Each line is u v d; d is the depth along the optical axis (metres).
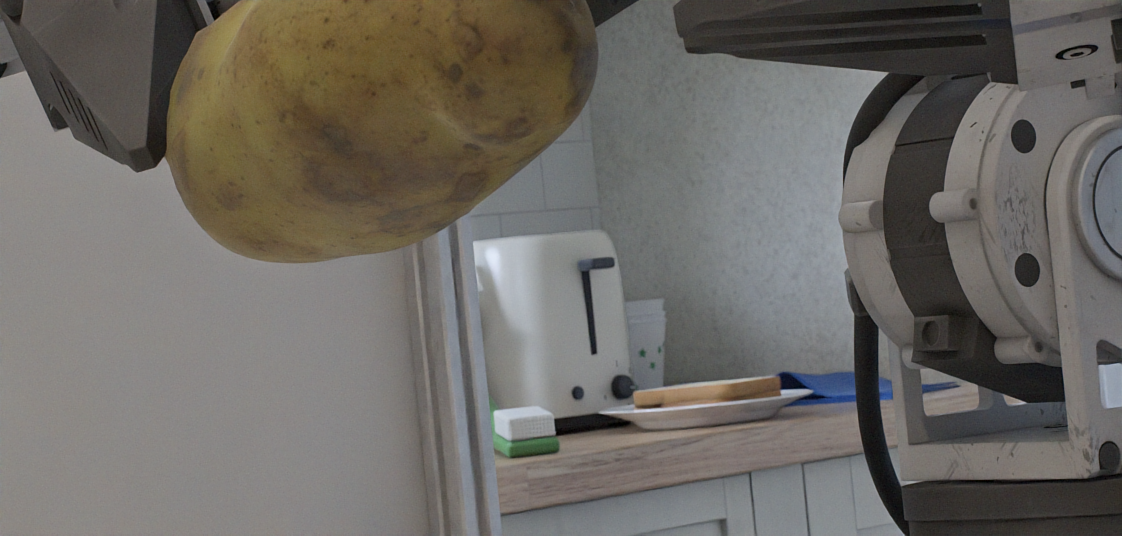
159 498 1.123
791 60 0.619
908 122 0.875
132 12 0.654
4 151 1.088
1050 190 0.842
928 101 0.876
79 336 1.104
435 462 1.208
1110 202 0.843
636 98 3.581
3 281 1.083
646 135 3.574
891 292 0.875
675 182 3.550
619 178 3.605
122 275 1.119
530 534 2.667
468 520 1.200
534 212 3.547
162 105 0.644
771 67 3.449
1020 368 0.861
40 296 1.094
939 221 0.847
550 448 2.683
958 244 0.846
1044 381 0.865
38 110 1.099
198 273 1.143
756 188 3.473
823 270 3.418
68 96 0.658
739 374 3.505
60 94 0.666
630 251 3.601
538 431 2.683
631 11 3.578
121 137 0.631
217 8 0.695
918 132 0.868
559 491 2.638
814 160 3.417
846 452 2.923
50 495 1.090
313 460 1.174
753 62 3.465
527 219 3.538
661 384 3.423
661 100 3.557
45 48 0.657
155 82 0.641
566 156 3.593
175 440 1.130
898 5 0.583
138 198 1.127
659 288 3.575
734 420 2.905
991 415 0.914
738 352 3.504
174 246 1.136
